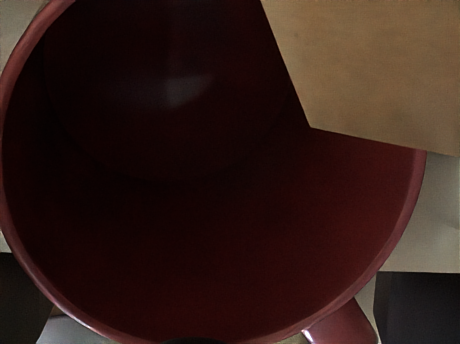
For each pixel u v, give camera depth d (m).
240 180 0.217
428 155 0.216
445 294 0.123
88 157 0.219
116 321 0.140
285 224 0.180
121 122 0.220
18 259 0.129
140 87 0.217
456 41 0.058
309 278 0.155
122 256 0.169
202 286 0.165
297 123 0.210
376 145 0.155
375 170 0.155
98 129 0.219
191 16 0.213
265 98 0.225
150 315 0.149
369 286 0.216
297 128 0.208
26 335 0.145
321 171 0.182
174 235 0.191
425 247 0.210
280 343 0.261
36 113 0.182
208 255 0.180
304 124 0.204
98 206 0.189
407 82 0.065
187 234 0.192
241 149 0.230
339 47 0.070
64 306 0.134
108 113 0.218
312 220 0.172
